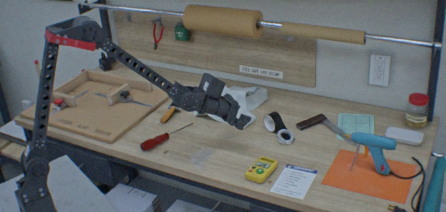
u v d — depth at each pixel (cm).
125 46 235.3
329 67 189.6
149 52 229.4
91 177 190.5
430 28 163.9
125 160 174.9
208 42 210.5
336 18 179.5
